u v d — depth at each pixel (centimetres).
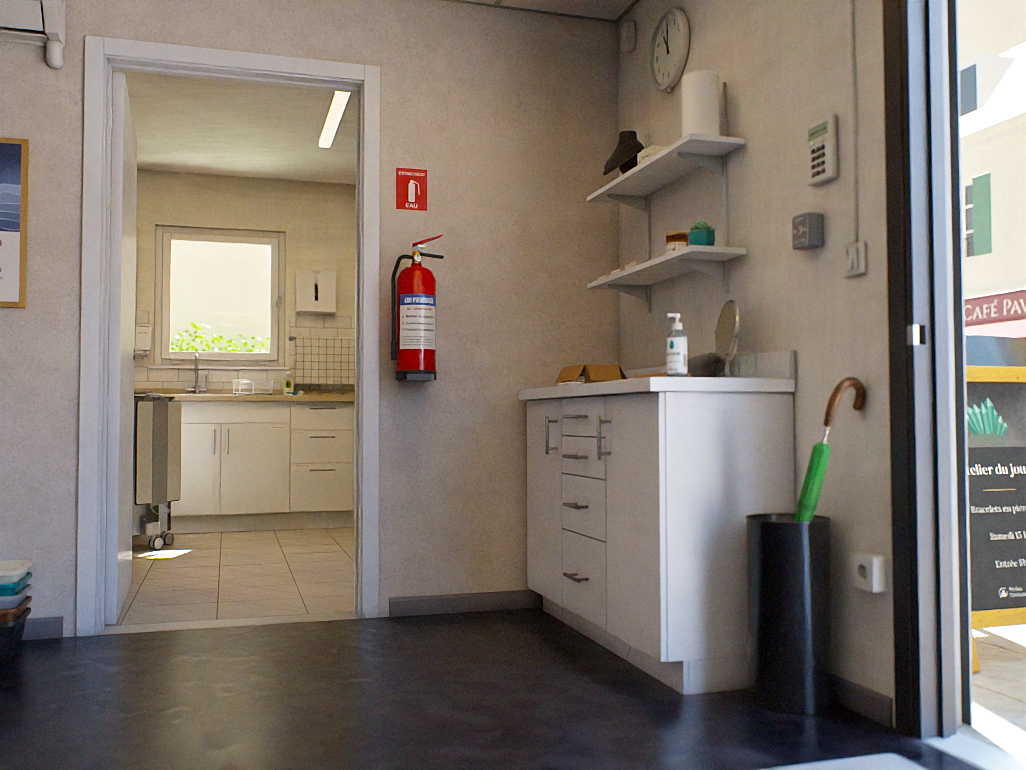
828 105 252.7
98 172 330.1
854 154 240.8
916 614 218.9
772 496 263.2
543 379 375.9
